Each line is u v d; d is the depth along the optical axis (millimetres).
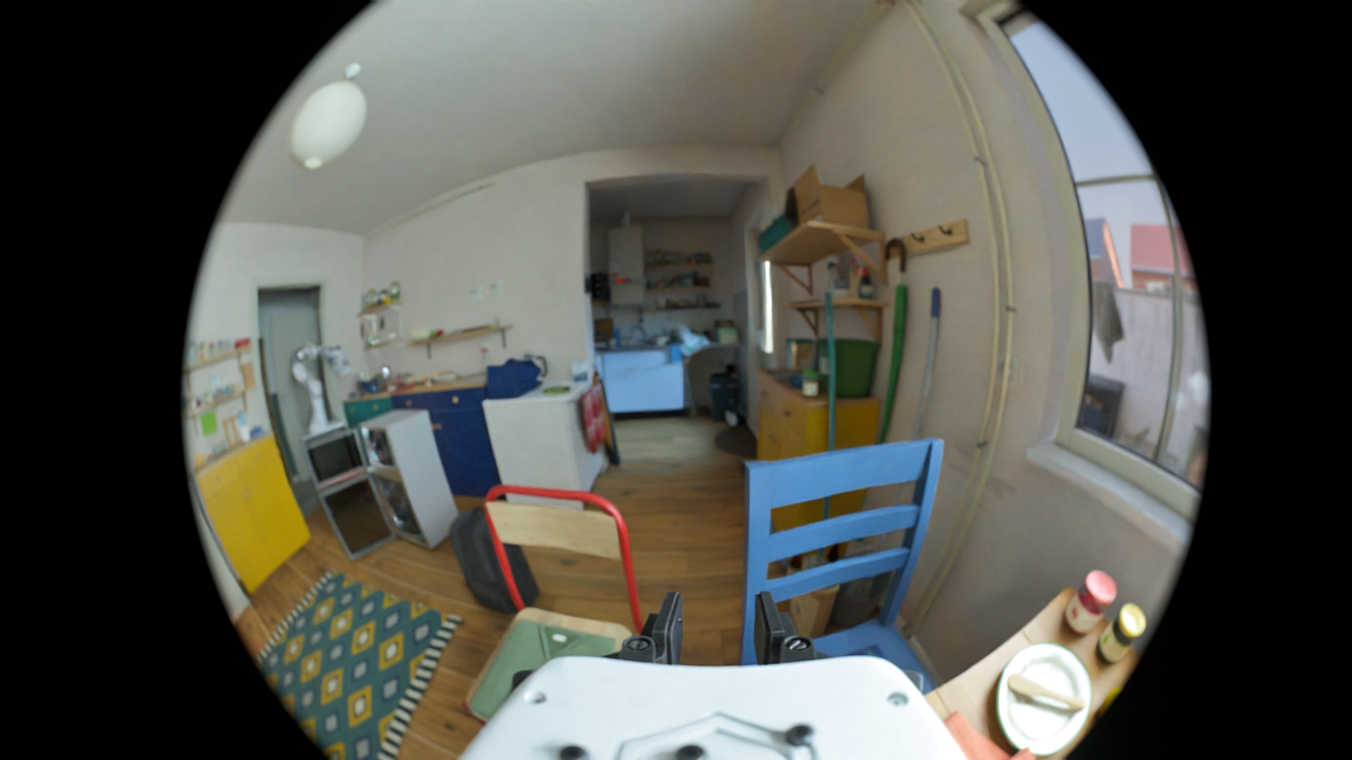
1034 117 192
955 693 172
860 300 1027
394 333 1955
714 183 2651
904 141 679
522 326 2135
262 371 978
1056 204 289
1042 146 244
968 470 671
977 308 605
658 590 1276
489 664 453
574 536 638
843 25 542
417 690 477
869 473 499
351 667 368
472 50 491
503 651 479
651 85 1131
